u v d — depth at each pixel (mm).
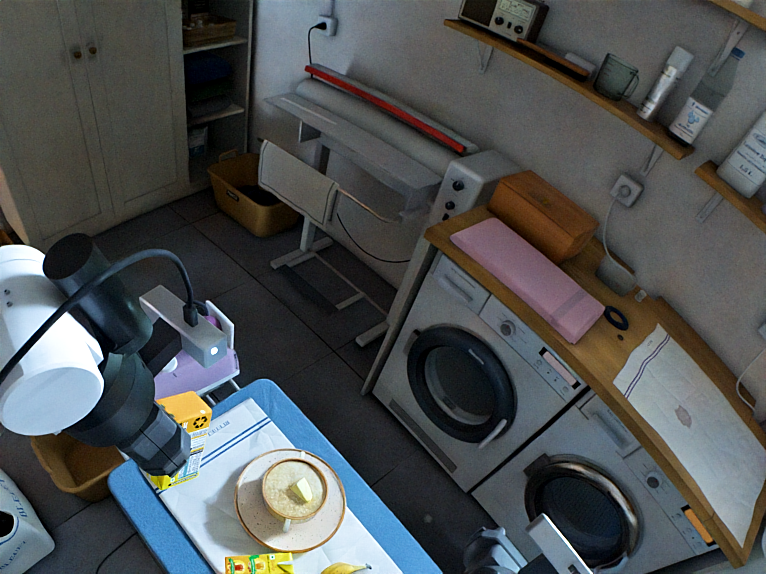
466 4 938
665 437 924
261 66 1918
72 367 239
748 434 949
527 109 1142
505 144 1301
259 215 2229
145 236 2397
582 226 1054
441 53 1226
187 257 2325
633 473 1082
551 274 1101
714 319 1023
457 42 1149
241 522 768
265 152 1644
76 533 1737
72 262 238
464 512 1800
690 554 1002
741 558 800
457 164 1220
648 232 1069
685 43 637
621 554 1201
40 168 1812
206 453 834
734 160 665
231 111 2162
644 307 1117
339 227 2325
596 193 1143
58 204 2037
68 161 1870
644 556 1165
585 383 1069
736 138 683
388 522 794
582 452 1217
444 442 1756
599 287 1130
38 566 1683
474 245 1117
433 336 1428
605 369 998
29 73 1401
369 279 2296
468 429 1555
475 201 1269
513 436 1420
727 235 852
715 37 573
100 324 287
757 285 846
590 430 1151
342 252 2375
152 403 377
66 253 241
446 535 1762
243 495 791
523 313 1074
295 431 858
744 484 882
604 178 1087
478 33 952
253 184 2536
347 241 2347
